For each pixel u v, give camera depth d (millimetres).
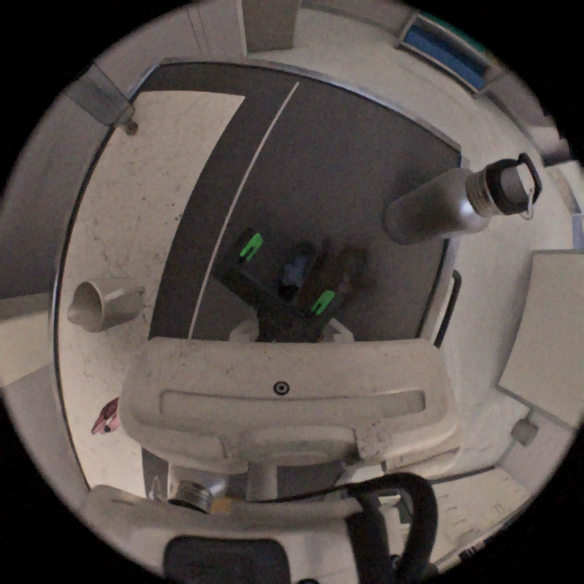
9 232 231
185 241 306
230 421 96
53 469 376
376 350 133
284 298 283
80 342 303
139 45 285
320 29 918
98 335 306
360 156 312
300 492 372
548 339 931
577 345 632
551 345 887
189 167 293
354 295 333
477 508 857
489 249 1202
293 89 289
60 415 304
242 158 299
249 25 647
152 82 257
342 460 108
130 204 290
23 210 265
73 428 318
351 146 309
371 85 1023
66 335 299
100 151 267
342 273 329
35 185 277
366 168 314
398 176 319
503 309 1264
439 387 110
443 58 831
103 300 209
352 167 313
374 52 978
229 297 320
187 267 311
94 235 288
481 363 1291
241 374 115
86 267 292
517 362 1185
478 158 1129
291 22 662
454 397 104
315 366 123
